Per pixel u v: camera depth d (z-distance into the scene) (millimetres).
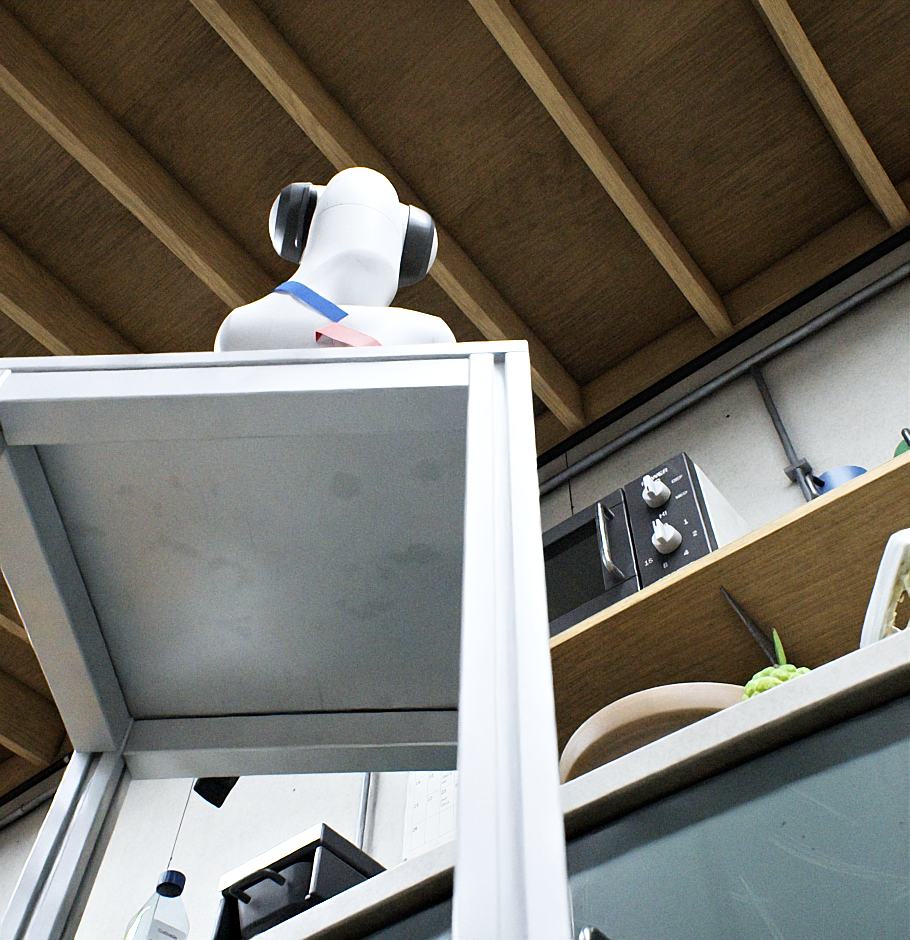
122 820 2802
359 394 661
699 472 1571
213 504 765
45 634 794
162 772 888
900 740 770
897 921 691
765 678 930
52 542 758
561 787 928
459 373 668
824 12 2114
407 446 730
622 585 1452
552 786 401
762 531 1305
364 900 1003
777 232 2379
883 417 1902
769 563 1323
